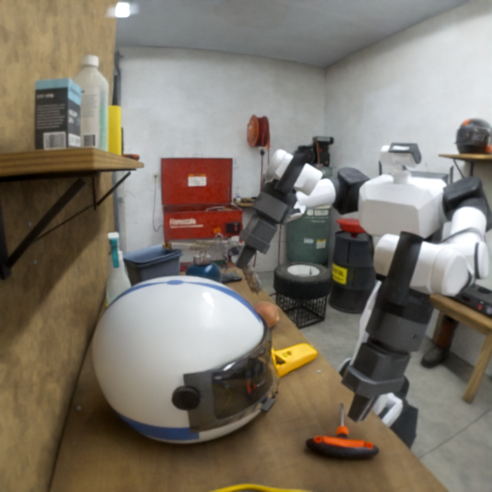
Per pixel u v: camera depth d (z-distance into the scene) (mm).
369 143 2851
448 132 1926
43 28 376
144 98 2926
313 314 2690
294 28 2419
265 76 3277
